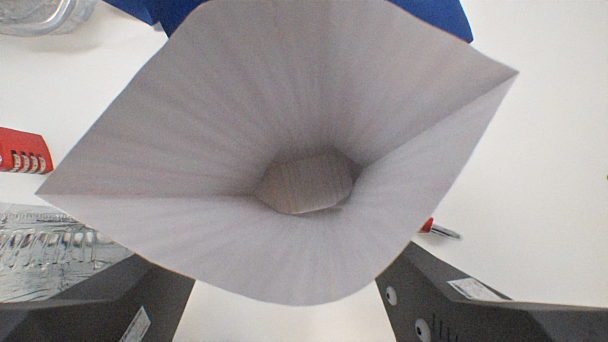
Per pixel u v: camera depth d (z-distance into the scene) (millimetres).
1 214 179
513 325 53
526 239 249
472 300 71
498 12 265
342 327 257
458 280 78
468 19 267
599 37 255
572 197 248
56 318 53
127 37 296
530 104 256
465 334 66
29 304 56
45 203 291
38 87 301
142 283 77
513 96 258
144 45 294
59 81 300
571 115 253
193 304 271
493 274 249
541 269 246
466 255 252
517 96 258
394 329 99
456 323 68
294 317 261
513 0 264
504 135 256
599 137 249
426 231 216
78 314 57
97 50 298
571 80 255
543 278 245
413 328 87
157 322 86
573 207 247
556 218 248
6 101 304
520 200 251
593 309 52
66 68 300
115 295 69
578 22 258
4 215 180
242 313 266
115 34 298
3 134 257
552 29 259
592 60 254
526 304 61
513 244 249
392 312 100
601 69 253
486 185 255
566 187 249
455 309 68
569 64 256
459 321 67
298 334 260
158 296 86
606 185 246
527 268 247
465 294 72
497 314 57
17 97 303
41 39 305
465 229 254
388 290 99
